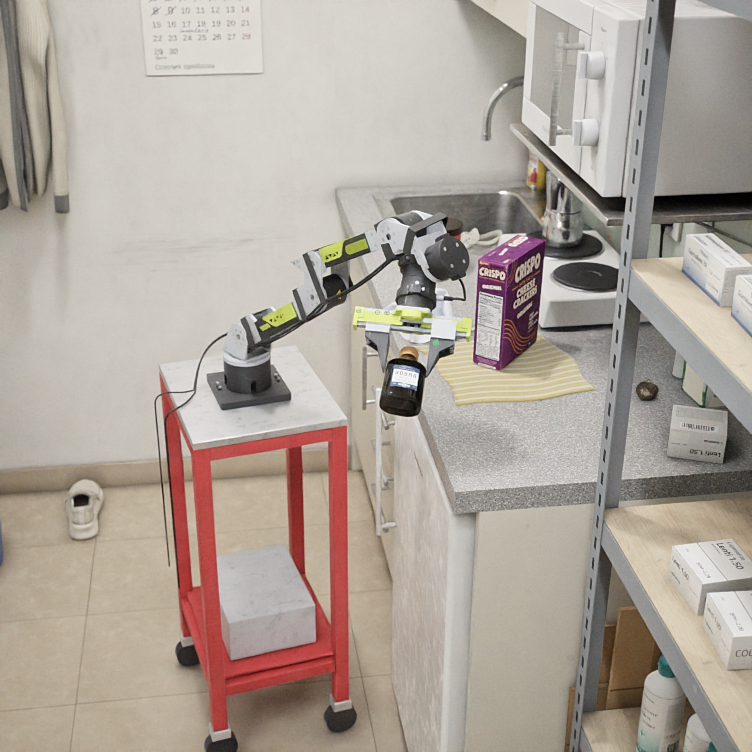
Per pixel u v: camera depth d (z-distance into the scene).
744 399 1.236
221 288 3.292
